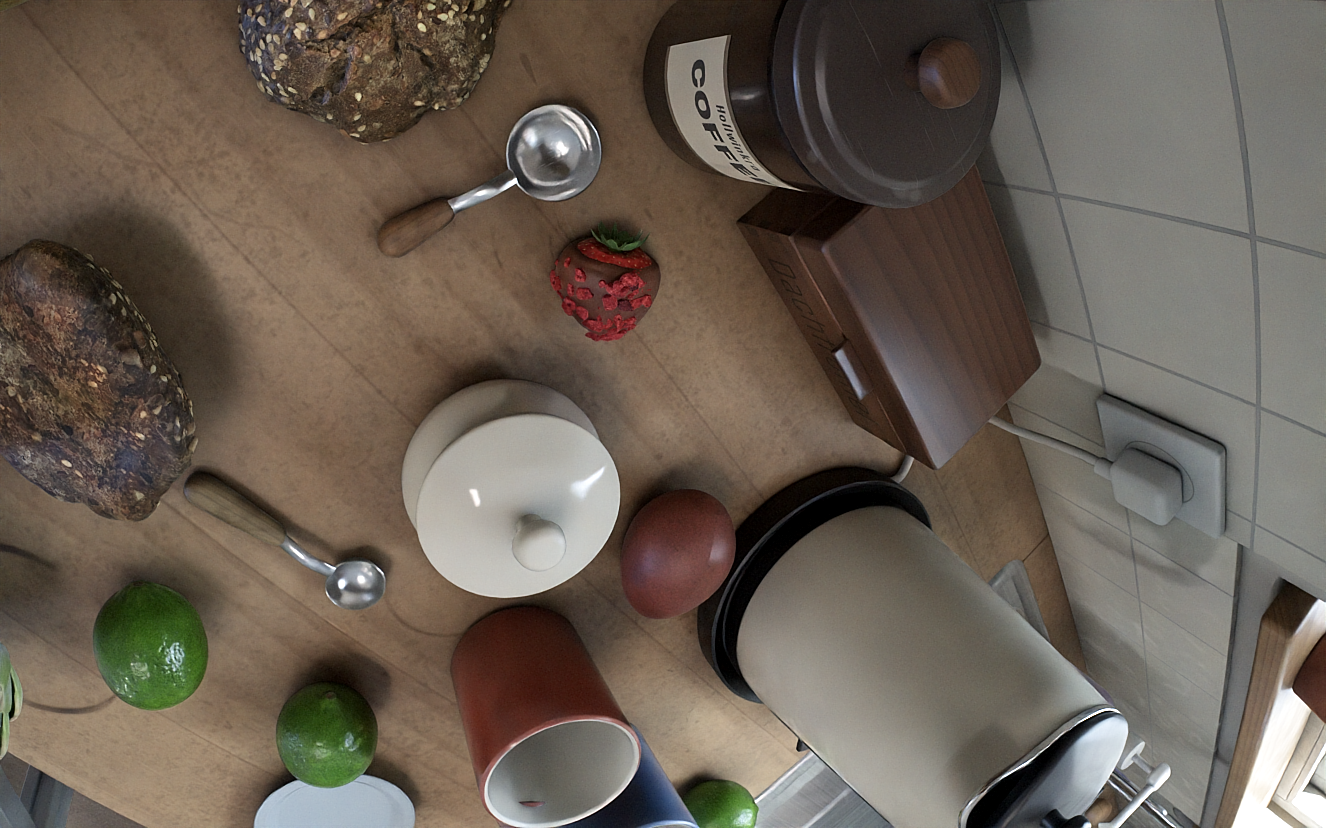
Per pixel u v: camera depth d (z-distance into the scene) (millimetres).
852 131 220
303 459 310
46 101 210
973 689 312
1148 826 1047
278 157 260
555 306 336
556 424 285
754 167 271
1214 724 547
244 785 357
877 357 334
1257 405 282
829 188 241
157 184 243
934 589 365
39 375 211
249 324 279
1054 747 286
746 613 419
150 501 248
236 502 292
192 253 259
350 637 353
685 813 390
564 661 350
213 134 246
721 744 515
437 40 242
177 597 284
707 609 435
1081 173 286
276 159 260
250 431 295
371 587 342
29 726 287
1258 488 316
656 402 379
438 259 304
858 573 383
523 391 301
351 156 273
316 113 250
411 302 306
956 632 339
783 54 210
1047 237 338
